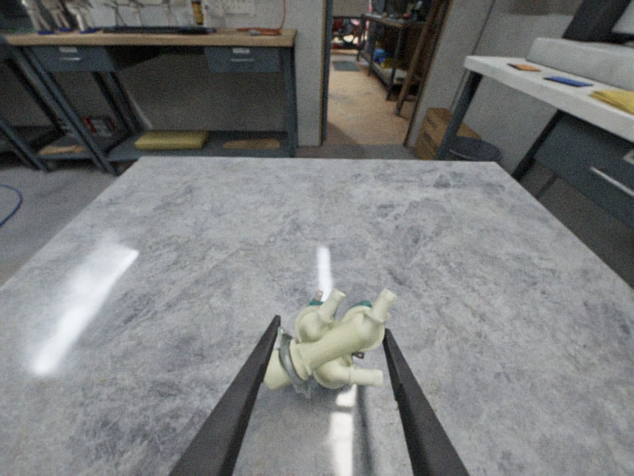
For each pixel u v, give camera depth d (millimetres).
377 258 331
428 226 380
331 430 198
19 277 299
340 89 3880
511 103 1393
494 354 243
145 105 2060
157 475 177
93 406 206
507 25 1414
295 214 396
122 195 426
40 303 274
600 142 507
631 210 457
